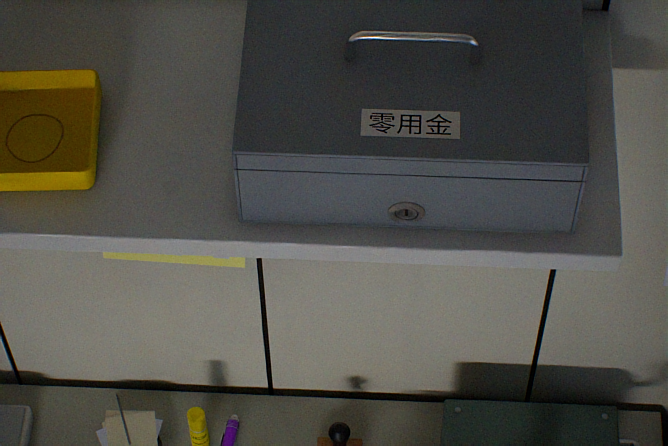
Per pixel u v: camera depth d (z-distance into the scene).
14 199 1.225
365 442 1.862
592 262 1.191
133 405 1.896
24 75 1.265
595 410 1.767
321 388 1.903
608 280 1.663
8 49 1.307
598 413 1.765
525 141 1.131
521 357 1.811
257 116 1.150
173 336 1.820
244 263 1.672
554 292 1.690
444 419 1.768
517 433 1.754
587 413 1.765
